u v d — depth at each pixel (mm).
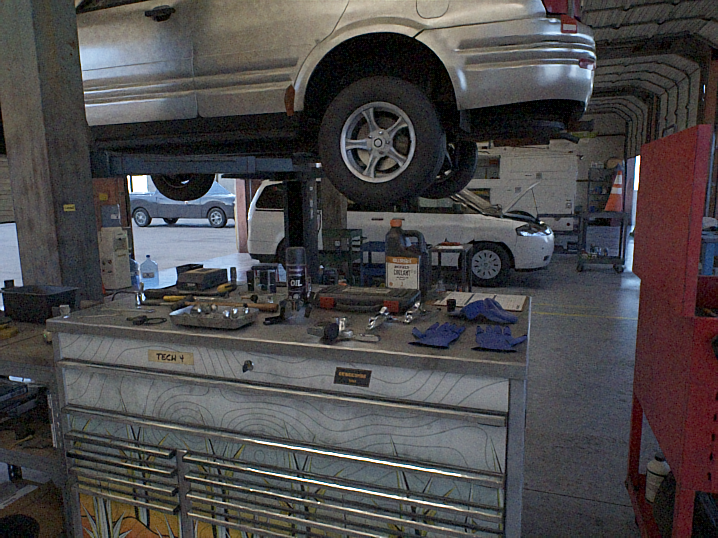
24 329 2085
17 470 2580
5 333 1952
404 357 1218
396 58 3062
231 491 1471
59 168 2692
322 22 2803
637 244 2045
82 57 3370
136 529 1621
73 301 2235
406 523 1270
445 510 1230
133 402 1542
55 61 2647
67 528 1833
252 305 1649
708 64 9488
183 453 1507
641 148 2038
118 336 1504
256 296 1795
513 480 1189
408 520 1271
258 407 1395
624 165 17877
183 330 1445
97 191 7860
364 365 1271
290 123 3016
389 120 2872
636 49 13393
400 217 7840
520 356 1179
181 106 3188
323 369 1310
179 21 3098
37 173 2669
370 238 8023
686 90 10766
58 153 2683
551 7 2472
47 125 2617
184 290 2020
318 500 1358
